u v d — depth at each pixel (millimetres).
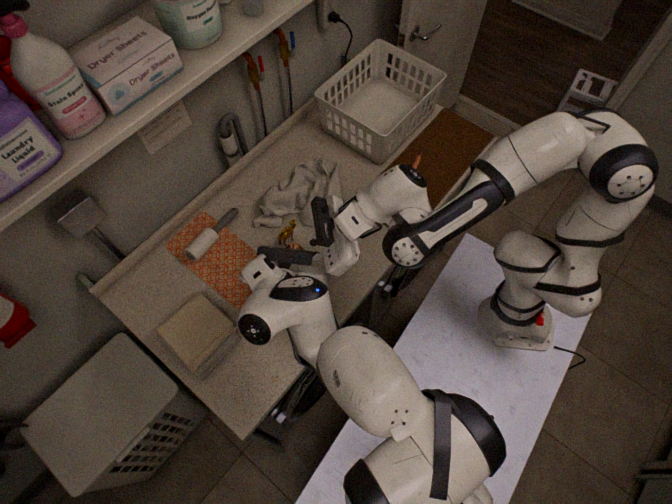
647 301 2244
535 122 805
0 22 643
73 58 815
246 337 840
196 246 1303
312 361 844
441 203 1449
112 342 1594
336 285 1314
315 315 838
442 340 1304
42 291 1263
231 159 1528
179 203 1522
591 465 1896
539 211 2500
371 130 1380
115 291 1308
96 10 941
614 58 3091
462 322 1329
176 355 1130
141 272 1336
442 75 1506
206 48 935
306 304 828
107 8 957
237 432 1125
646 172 729
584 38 3191
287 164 1527
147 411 1483
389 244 877
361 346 613
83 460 1414
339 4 1594
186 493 1852
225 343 1152
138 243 1472
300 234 1396
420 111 1500
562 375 1255
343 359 607
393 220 931
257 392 1171
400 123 1394
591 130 798
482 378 1252
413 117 1477
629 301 2244
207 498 1843
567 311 994
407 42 1768
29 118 708
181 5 841
